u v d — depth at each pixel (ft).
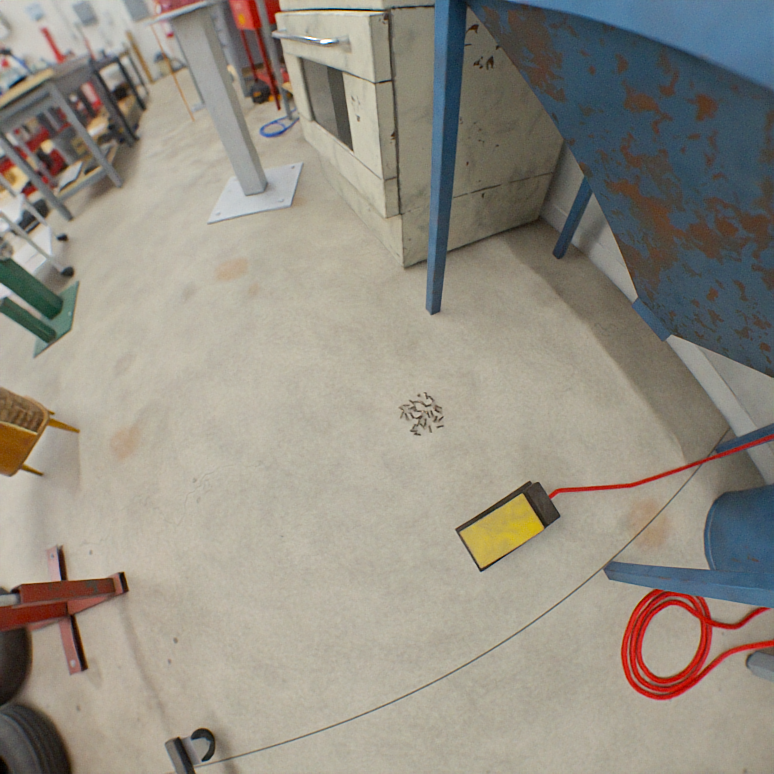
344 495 2.469
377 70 1.516
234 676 1.840
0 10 5.939
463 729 1.643
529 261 3.435
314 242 3.707
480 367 2.885
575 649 1.839
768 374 0.929
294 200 4.163
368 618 2.062
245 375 2.964
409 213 2.719
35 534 2.264
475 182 2.723
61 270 3.830
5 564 2.090
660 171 0.870
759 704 1.330
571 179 3.063
